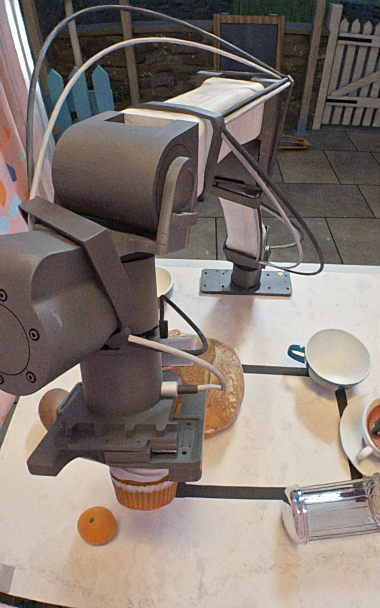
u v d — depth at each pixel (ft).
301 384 1.985
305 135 10.718
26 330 0.467
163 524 1.505
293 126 10.965
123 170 0.589
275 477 1.647
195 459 0.695
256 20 8.575
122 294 0.590
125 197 0.605
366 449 1.546
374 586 1.318
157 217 0.628
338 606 1.275
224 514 1.536
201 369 1.706
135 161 0.584
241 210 1.608
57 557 1.393
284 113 1.204
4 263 0.455
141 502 0.937
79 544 1.435
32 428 1.792
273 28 8.712
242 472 1.664
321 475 1.650
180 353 0.660
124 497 0.951
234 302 2.402
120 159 0.590
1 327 0.482
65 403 0.907
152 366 0.767
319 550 1.428
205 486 1.619
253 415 1.861
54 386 1.963
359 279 2.561
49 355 0.466
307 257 6.827
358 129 11.213
